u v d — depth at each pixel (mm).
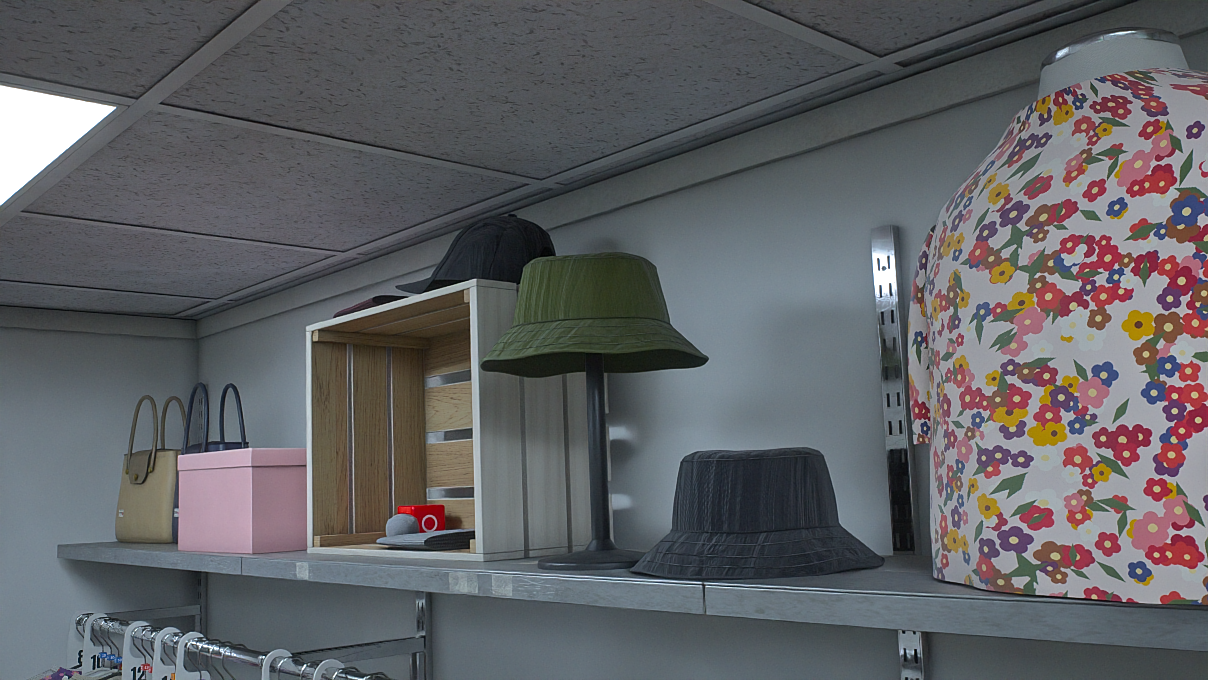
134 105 1273
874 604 870
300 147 1465
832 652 1311
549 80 1248
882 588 884
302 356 2371
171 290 2425
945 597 824
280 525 1828
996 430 822
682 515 1113
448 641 1902
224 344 2683
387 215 1840
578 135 1456
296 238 1983
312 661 1637
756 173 1447
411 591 1998
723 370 1469
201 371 2780
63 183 1581
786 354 1392
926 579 941
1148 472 704
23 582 2456
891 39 1175
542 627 1716
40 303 2498
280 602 2381
